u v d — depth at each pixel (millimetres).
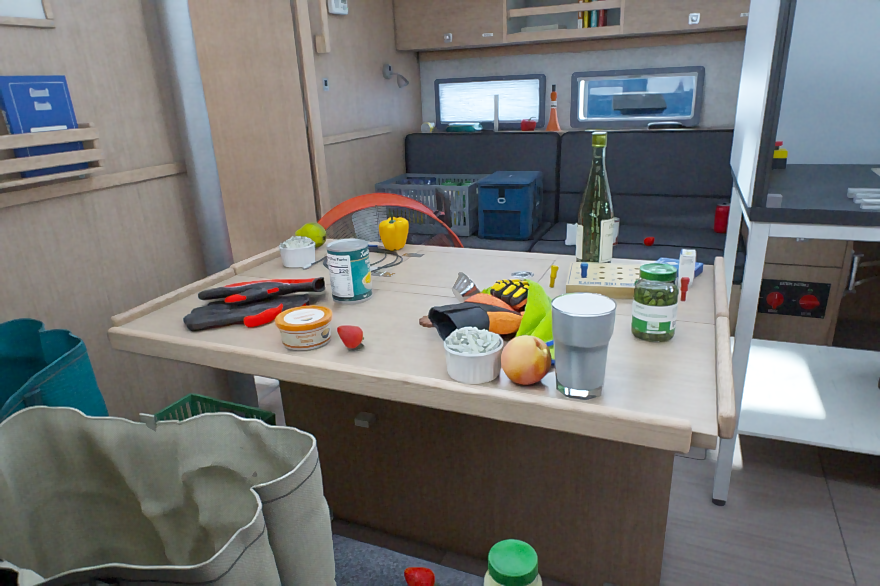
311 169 2661
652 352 925
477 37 2835
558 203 2963
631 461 1217
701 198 2689
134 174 1677
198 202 1820
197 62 1716
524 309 1027
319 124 2457
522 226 2594
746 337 1441
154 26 1699
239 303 1134
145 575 484
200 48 2331
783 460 1799
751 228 1364
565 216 2955
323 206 2542
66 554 779
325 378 903
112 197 1631
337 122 2599
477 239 2669
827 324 2376
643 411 766
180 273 1877
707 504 1631
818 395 1709
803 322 2408
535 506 1355
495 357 849
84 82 1525
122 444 727
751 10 1738
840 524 1538
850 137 1815
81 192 1540
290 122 2414
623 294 1148
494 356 846
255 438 662
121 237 1669
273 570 528
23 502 718
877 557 1430
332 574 631
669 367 876
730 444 1551
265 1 2258
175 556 772
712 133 2600
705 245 2404
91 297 1603
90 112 1548
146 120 1706
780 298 2398
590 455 1250
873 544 1469
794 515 1576
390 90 3007
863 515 1565
